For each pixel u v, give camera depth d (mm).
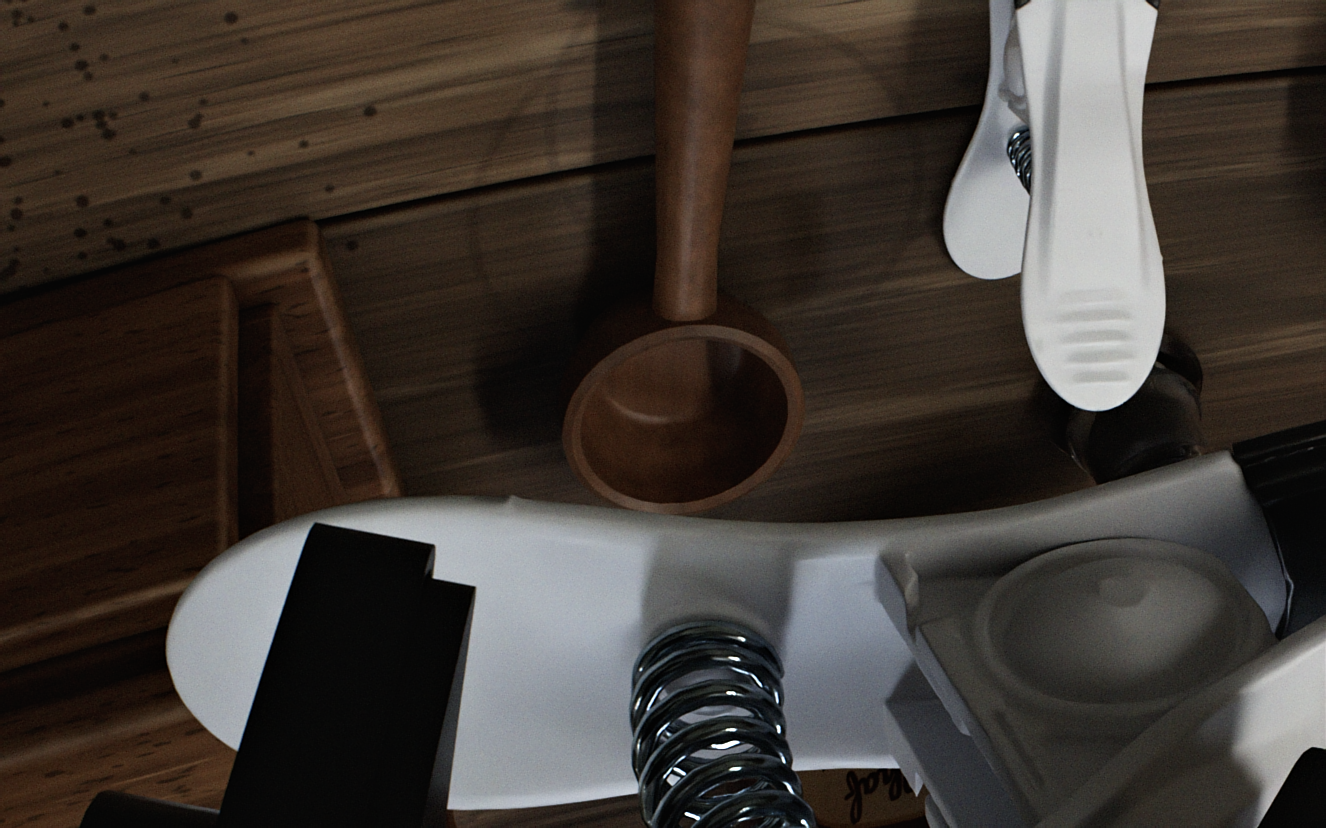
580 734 115
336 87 274
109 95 259
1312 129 347
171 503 250
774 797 99
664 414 346
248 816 63
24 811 237
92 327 271
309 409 302
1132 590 102
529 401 338
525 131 294
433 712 71
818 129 317
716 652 106
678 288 307
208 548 246
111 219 276
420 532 103
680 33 272
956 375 369
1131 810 95
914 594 106
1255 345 388
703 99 281
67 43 250
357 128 282
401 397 327
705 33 272
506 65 283
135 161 270
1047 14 287
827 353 354
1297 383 401
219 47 261
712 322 313
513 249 311
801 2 293
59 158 264
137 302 275
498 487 352
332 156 284
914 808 369
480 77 283
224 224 286
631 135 302
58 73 253
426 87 281
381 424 322
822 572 108
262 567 103
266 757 65
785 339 348
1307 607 116
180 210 280
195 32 257
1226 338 384
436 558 105
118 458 255
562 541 104
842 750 117
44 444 257
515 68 284
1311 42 331
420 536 103
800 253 333
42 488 252
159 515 249
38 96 254
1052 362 303
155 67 259
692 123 284
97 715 233
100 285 280
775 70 301
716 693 104
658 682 106
